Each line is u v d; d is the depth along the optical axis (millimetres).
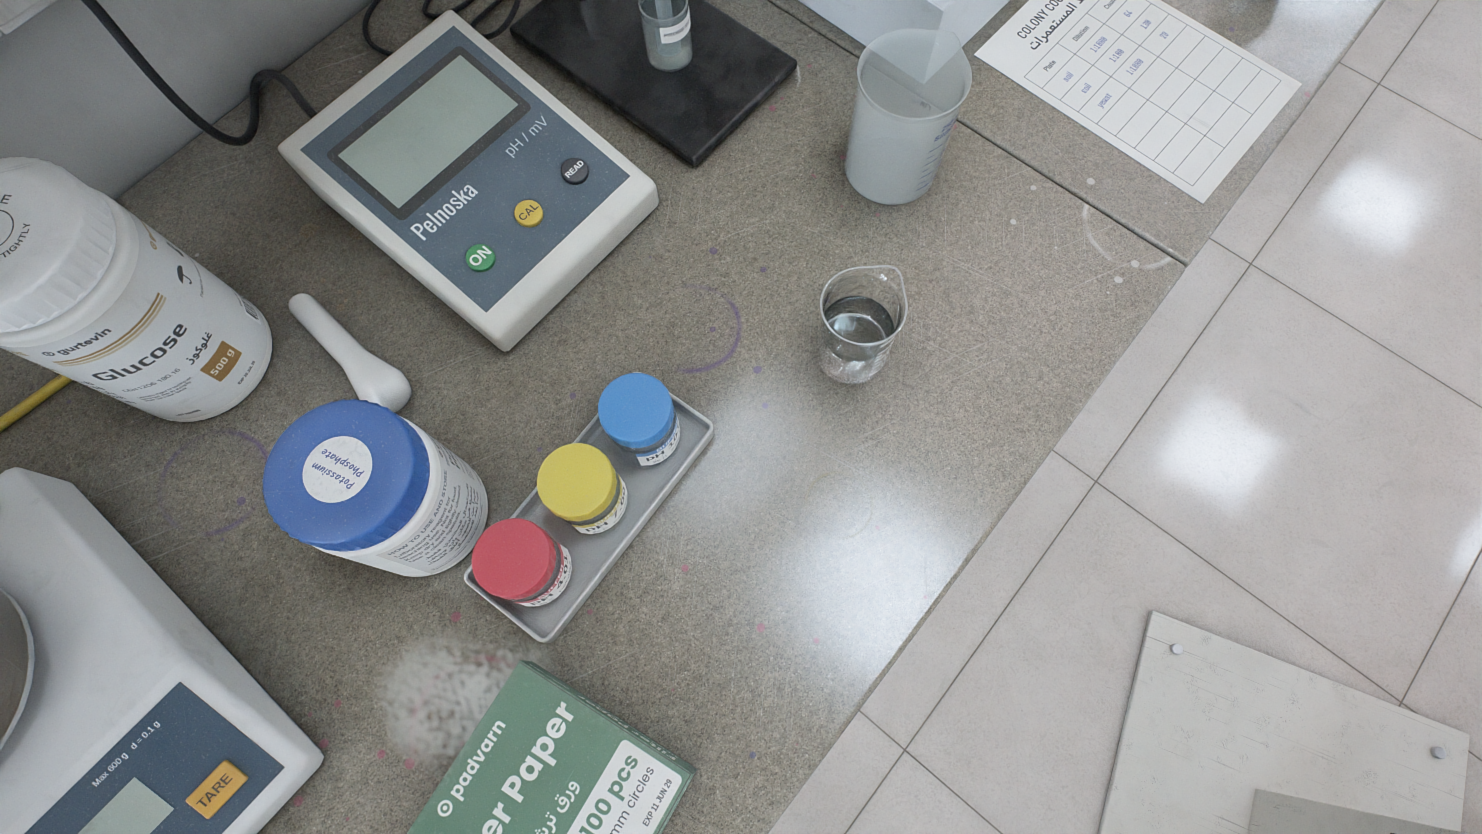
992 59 610
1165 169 575
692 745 447
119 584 426
